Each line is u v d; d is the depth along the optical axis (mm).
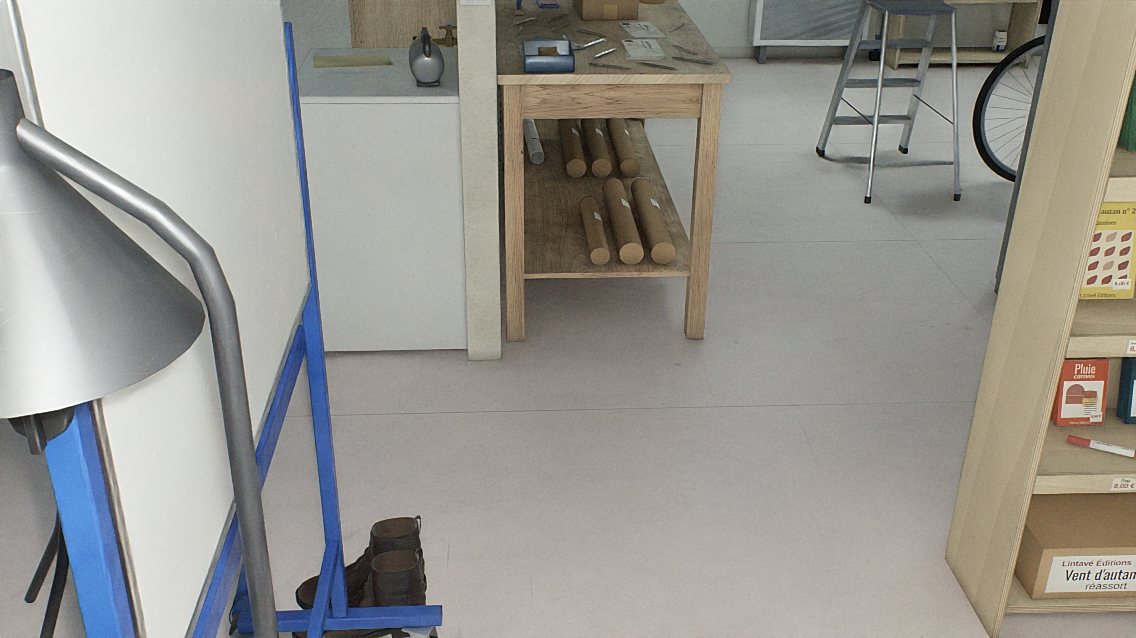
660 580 2653
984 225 4687
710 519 2866
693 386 3468
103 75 963
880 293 4085
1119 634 2519
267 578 833
